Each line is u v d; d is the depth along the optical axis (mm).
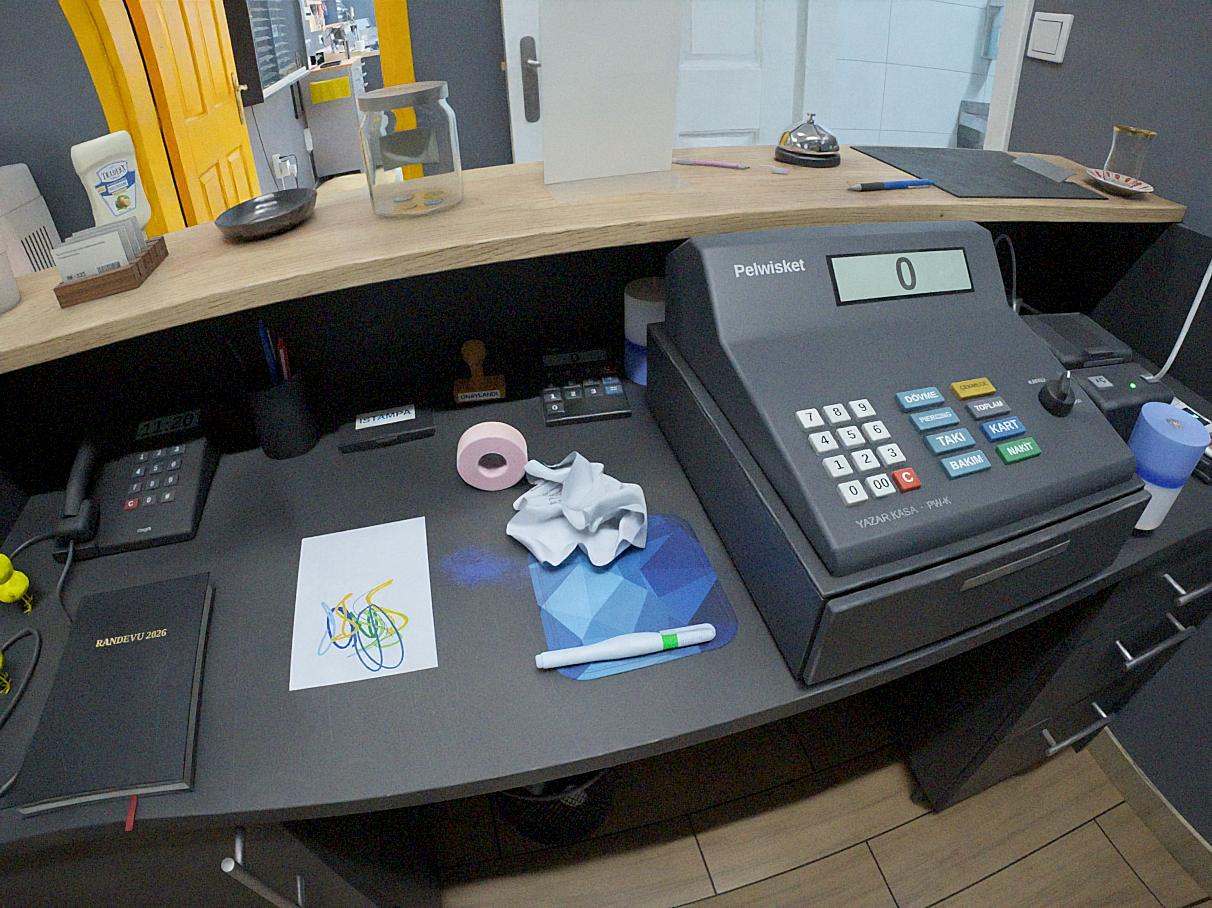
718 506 592
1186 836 884
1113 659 783
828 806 1089
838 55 1921
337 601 560
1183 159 750
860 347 548
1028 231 953
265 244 616
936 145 2201
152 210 1676
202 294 528
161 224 1719
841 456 462
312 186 4421
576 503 620
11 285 570
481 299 816
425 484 683
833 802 1094
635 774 1171
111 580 575
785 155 758
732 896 971
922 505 441
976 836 994
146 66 1584
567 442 730
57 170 1511
